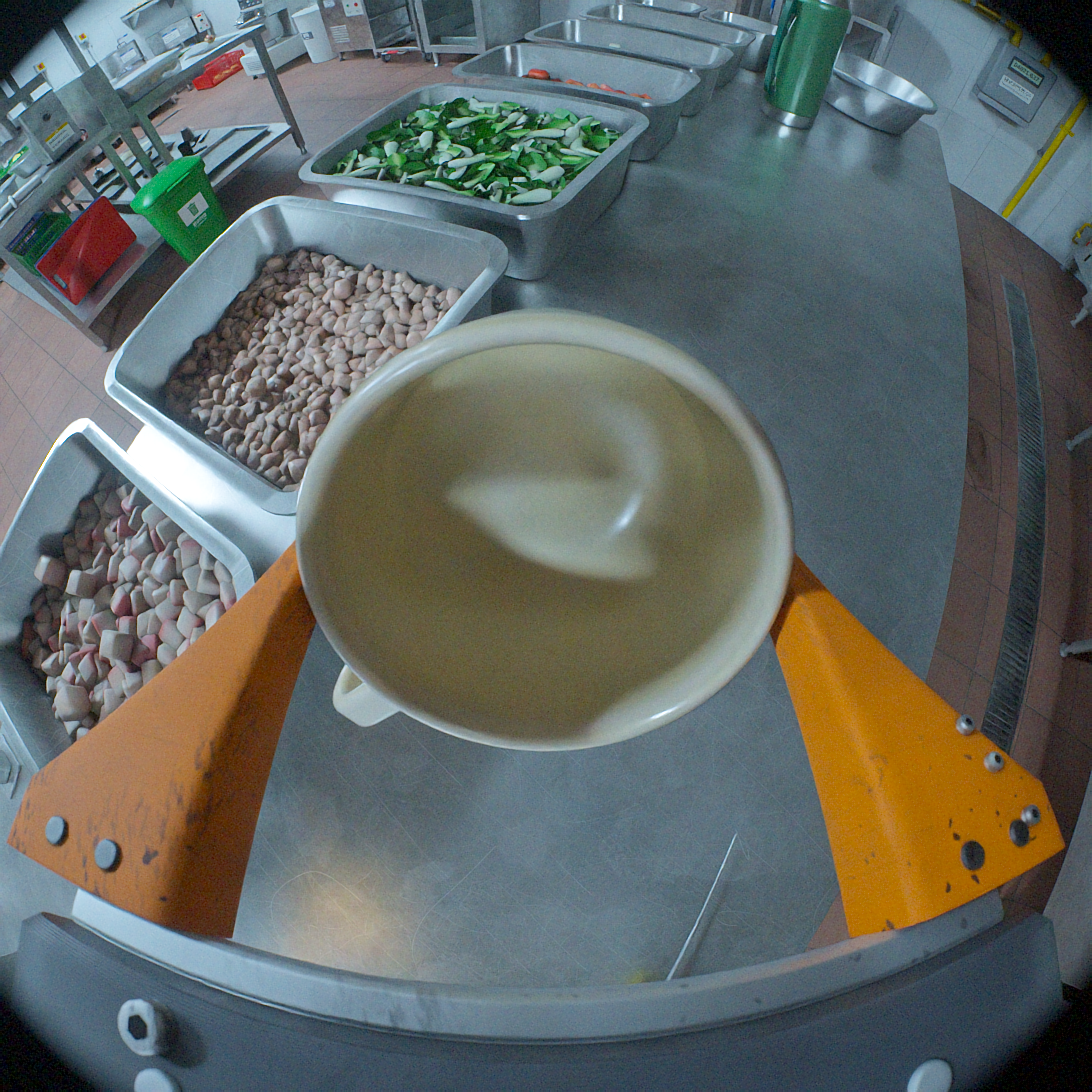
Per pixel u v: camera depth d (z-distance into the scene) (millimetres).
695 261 436
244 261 387
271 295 395
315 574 80
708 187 481
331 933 267
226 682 61
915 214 482
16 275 1692
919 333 407
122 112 947
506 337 58
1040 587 1068
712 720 308
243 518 369
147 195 1154
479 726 101
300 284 401
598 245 446
